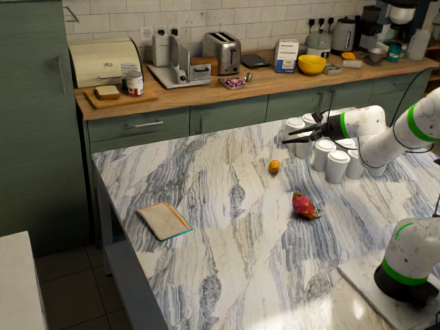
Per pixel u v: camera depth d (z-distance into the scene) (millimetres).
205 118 2363
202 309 1275
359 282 1383
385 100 2954
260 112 2517
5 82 1819
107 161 1922
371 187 1875
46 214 2232
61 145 2072
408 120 1226
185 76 2307
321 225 1635
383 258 1369
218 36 2536
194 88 2328
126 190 1746
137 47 2571
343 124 1593
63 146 2079
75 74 2190
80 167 2178
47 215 2238
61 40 1831
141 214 1597
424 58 3010
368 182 1907
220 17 2710
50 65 1863
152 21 2532
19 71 1821
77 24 2360
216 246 1501
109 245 2213
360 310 1310
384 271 1349
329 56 2934
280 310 1290
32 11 1728
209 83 2402
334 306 1316
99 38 2448
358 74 2662
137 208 1653
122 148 2025
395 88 2936
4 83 1819
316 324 1257
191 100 2216
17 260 1323
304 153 2027
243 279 1382
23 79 1844
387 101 2969
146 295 1958
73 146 2102
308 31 3066
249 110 2472
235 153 2050
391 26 3035
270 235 1568
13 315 1157
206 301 1300
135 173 1854
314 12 3006
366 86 2801
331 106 2690
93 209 2345
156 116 2219
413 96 3064
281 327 1240
